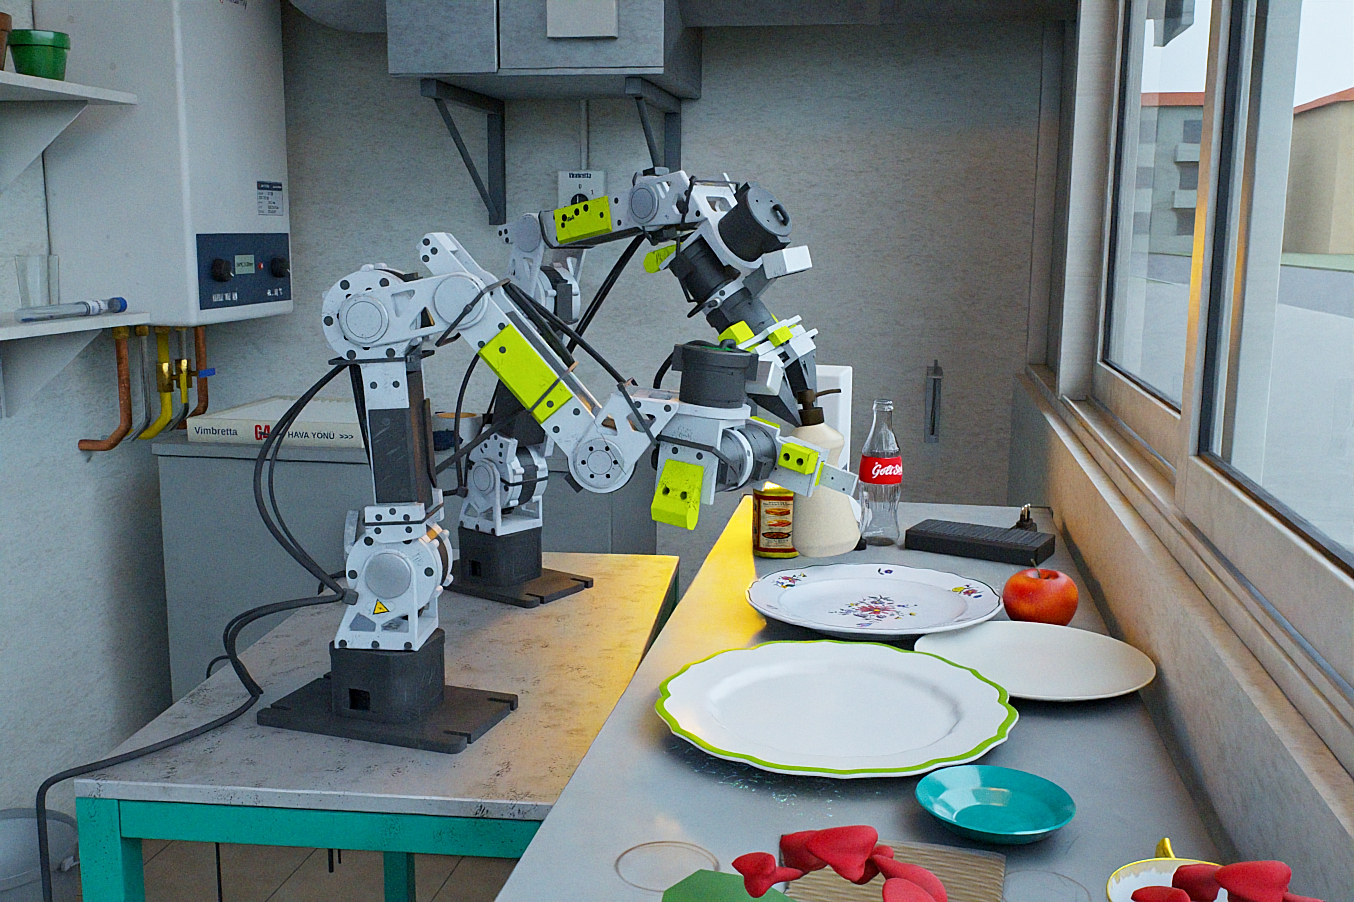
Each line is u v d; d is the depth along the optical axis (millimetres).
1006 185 2585
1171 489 1345
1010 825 822
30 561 2388
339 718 1178
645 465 2666
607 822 830
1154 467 1470
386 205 2814
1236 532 984
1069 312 2027
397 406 1133
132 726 2728
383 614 1159
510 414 1330
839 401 1592
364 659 1162
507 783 1067
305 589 2488
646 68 2236
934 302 2646
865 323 2678
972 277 2625
